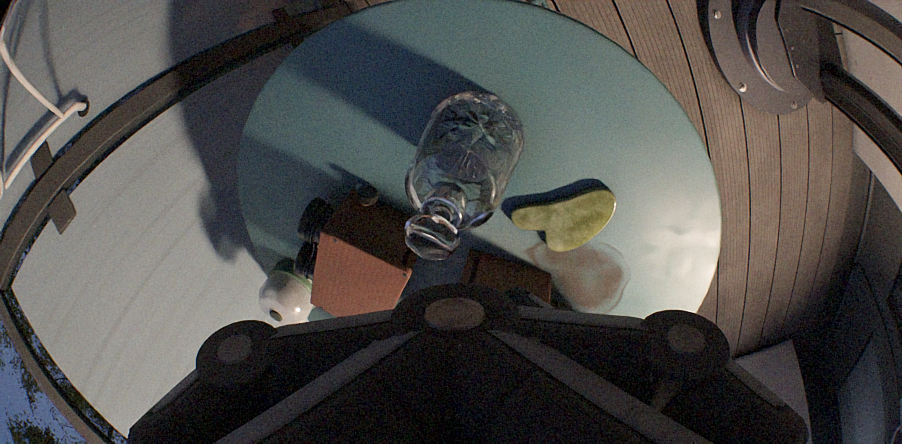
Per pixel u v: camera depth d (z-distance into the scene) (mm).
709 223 278
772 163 819
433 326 50
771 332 1285
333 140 307
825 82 452
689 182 259
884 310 557
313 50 251
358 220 315
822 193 793
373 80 263
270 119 302
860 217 753
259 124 308
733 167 880
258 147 327
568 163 278
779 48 502
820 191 793
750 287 1149
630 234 307
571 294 370
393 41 239
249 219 404
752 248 1036
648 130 242
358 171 324
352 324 52
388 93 268
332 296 350
